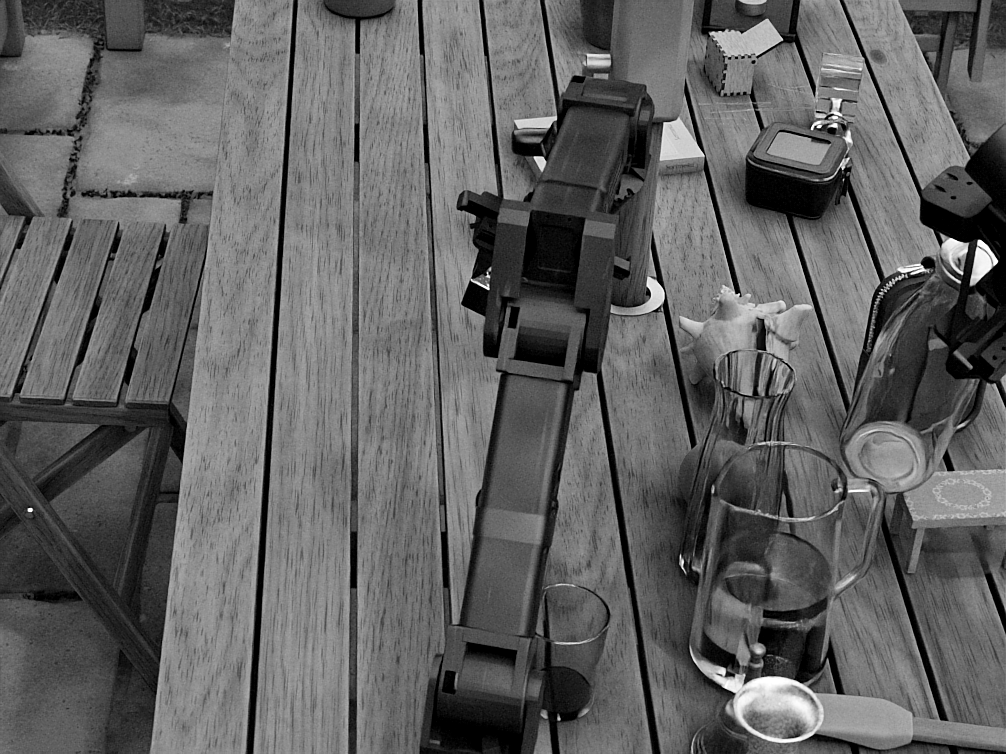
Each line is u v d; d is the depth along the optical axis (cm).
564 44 251.7
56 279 274.0
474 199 177.8
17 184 266.1
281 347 198.4
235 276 207.7
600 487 183.9
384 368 196.7
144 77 391.9
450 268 210.8
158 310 252.1
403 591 171.7
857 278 213.4
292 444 186.6
